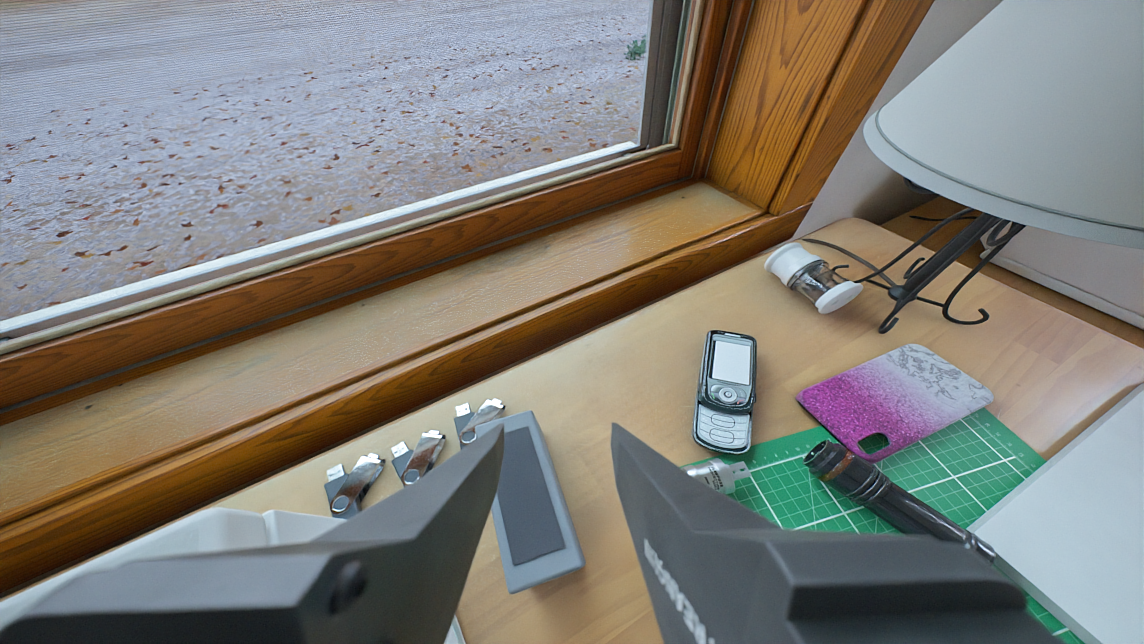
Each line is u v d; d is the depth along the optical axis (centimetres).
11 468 29.8
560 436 32.8
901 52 36.5
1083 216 20.0
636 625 24.2
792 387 35.3
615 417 33.8
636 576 25.9
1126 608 22.8
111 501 29.1
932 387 33.4
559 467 31.0
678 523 6.9
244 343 37.7
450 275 43.5
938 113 23.8
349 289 42.0
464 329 38.0
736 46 41.4
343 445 33.1
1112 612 22.6
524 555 22.0
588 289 42.0
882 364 35.4
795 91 39.4
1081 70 18.6
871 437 31.6
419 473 29.9
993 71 21.5
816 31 35.1
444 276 43.5
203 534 11.9
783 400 34.4
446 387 40.8
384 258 41.2
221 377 35.0
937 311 40.9
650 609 24.7
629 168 49.4
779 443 31.5
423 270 44.3
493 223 45.0
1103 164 18.9
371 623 5.1
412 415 34.8
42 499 28.1
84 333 32.6
